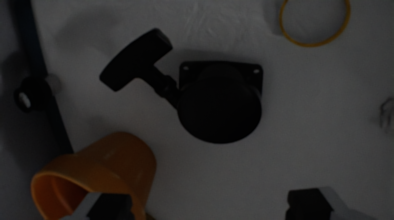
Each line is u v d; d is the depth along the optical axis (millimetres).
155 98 333
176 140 355
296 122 298
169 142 359
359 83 257
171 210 425
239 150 336
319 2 234
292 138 309
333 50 251
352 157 296
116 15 294
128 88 336
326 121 284
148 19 287
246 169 347
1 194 374
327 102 275
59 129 410
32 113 443
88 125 385
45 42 336
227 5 259
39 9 315
